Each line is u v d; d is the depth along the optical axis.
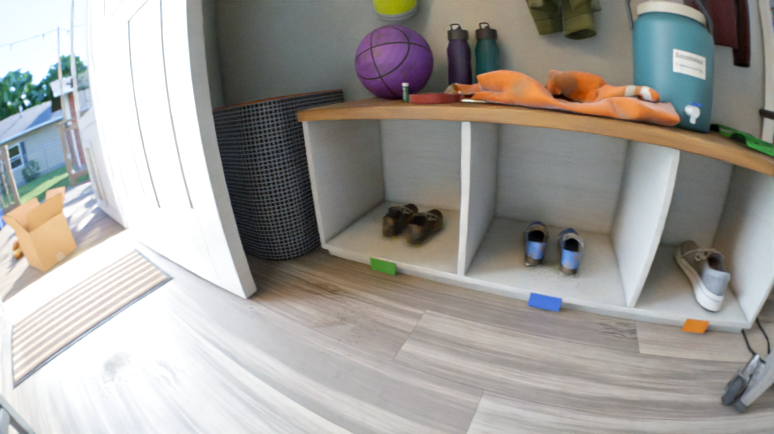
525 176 0.923
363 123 1.013
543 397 0.455
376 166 1.132
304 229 0.962
